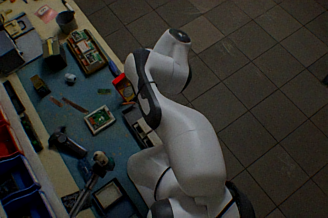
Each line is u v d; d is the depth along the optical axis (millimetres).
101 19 2774
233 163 2117
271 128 2217
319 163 2081
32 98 1399
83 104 1370
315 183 2024
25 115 1327
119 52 2594
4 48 1369
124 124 1316
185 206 534
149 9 2797
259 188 2030
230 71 2453
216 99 2346
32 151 841
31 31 1569
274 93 2344
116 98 1375
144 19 2745
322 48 2511
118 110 1348
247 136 2200
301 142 2157
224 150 2162
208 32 2641
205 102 2340
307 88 2349
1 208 455
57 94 1401
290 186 2023
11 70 1463
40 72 1462
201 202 532
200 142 546
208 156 527
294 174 2058
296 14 2689
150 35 2658
